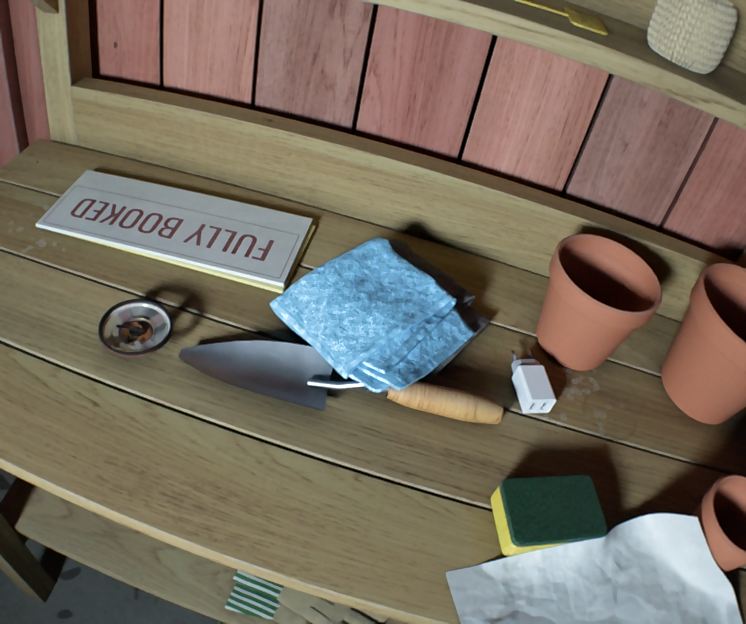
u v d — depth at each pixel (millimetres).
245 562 457
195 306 637
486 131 744
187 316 625
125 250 677
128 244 671
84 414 520
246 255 691
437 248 778
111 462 493
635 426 625
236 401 563
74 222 683
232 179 800
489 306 718
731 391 586
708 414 628
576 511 503
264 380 577
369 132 787
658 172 714
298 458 533
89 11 737
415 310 619
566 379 656
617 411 636
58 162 780
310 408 573
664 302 758
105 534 949
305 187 781
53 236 674
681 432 629
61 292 616
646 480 576
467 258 775
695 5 414
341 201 783
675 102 644
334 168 751
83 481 474
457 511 522
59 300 607
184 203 740
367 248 658
